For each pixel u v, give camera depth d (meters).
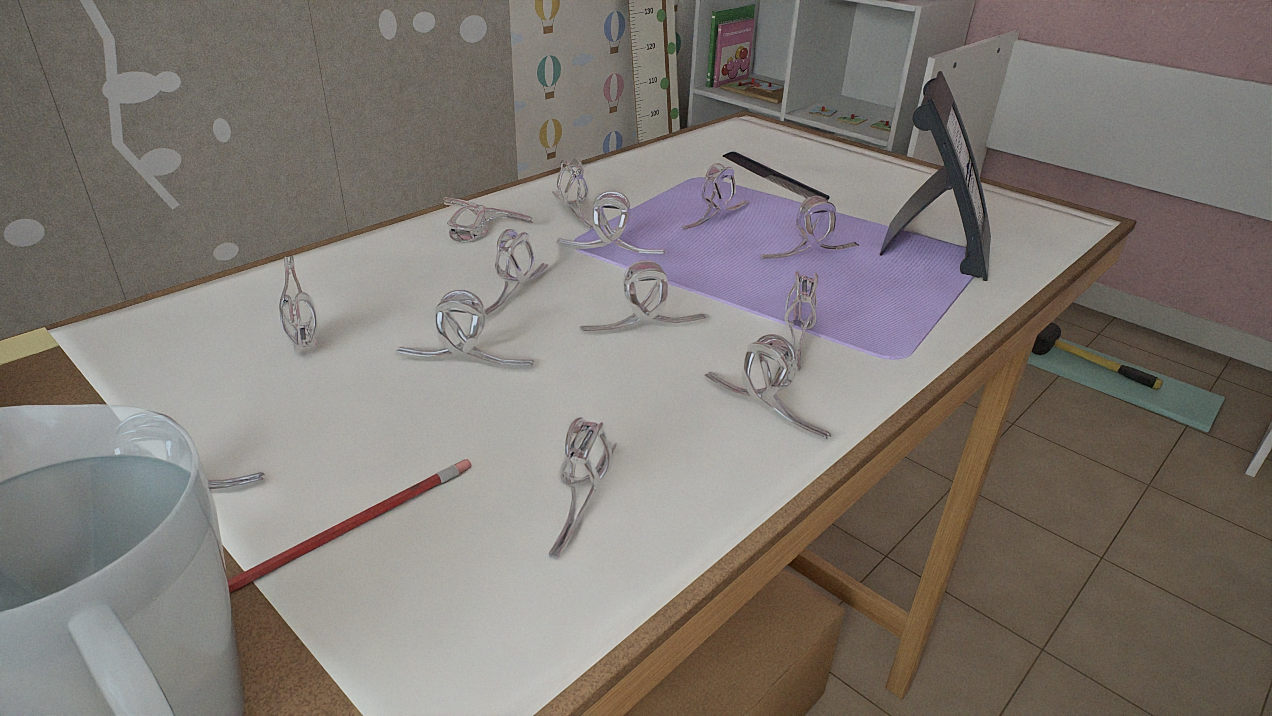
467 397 0.596
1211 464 1.825
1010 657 1.376
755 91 2.692
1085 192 2.317
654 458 0.545
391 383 0.608
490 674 0.403
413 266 0.768
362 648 0.413
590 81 2.455
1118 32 2.115
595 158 1.035
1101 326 2.332
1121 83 2.093
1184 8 2.000
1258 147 1.946
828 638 1.187
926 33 2.179
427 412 0.580
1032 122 2.278
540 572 0.459
